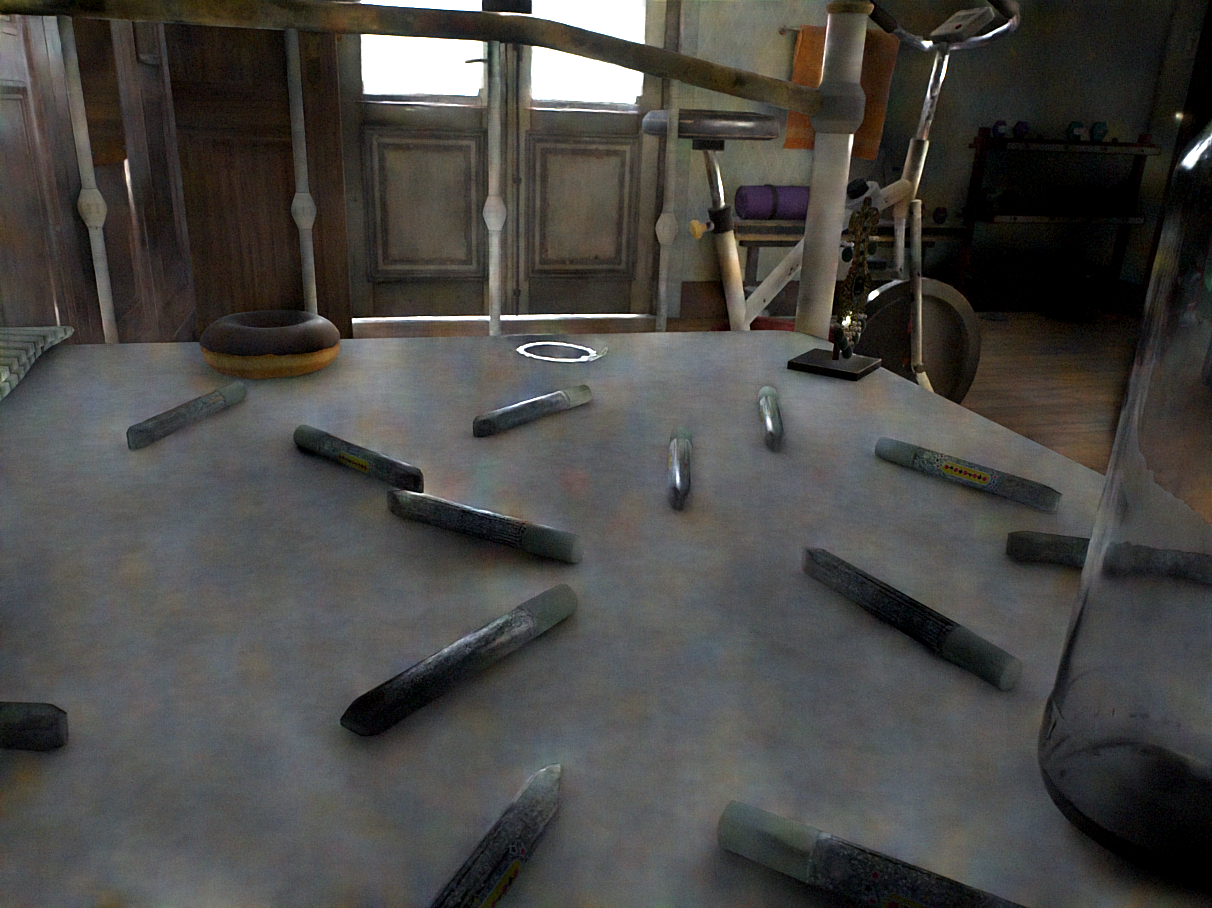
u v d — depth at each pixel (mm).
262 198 2366
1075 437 2709
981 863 267
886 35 3831
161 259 1926
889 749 314
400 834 269
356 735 311
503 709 328
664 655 364
